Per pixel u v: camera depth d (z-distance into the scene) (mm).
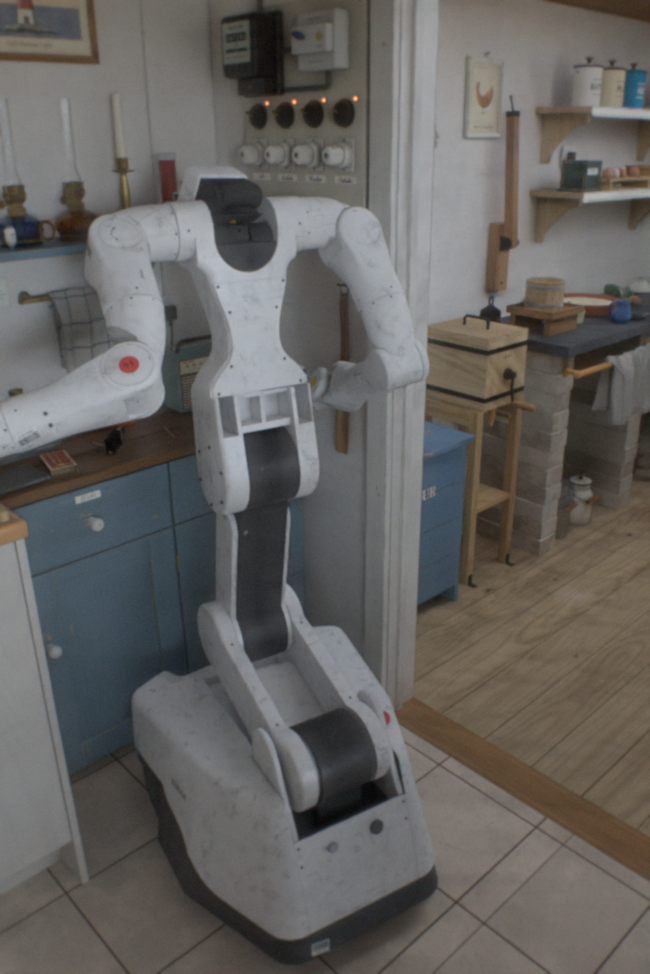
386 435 1961
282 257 1476
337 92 1767
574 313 2991
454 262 2968
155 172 2045
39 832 1652
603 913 1702
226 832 1579
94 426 1211
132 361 1192
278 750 1553
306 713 1734
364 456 2072
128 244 1304
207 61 2062
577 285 3596
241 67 1842
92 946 1638
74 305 1944
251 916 1565
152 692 1809
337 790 1543
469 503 2848
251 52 1806
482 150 2896
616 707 2331
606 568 3084
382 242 1539
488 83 2803
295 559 2307
